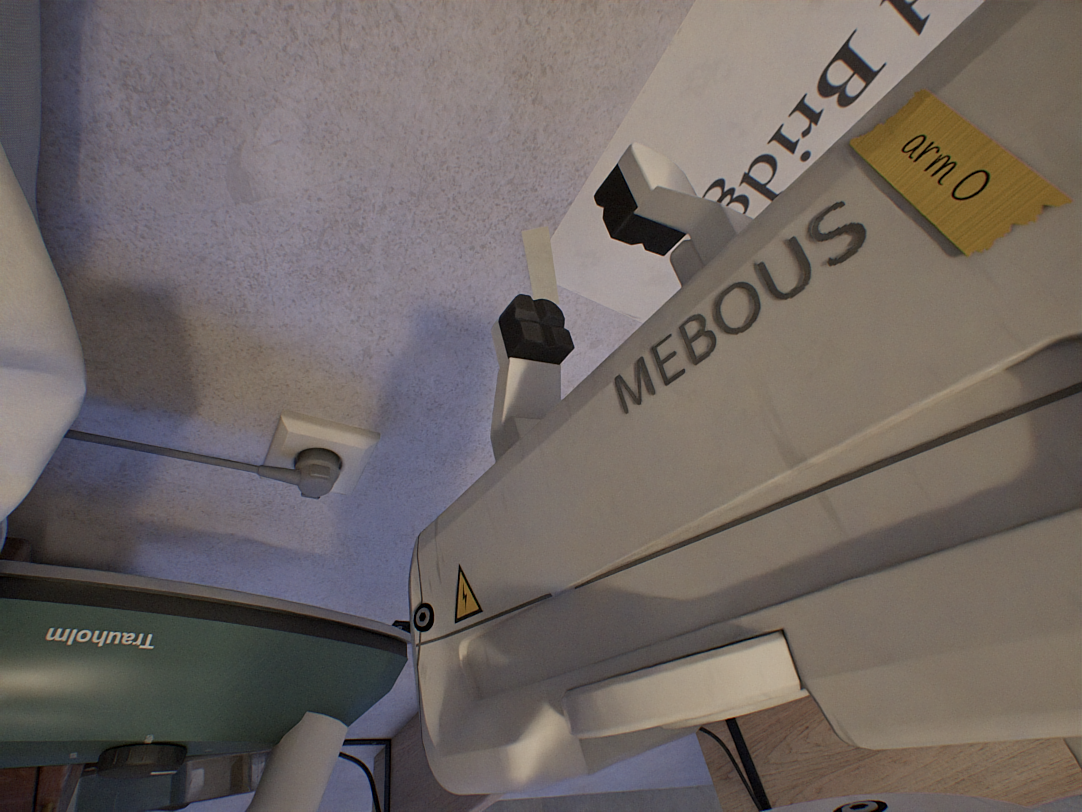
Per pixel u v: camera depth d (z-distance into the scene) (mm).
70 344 117
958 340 62
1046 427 57
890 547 68
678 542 95
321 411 461
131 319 378
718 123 354
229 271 366
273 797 298
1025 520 58
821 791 1050
